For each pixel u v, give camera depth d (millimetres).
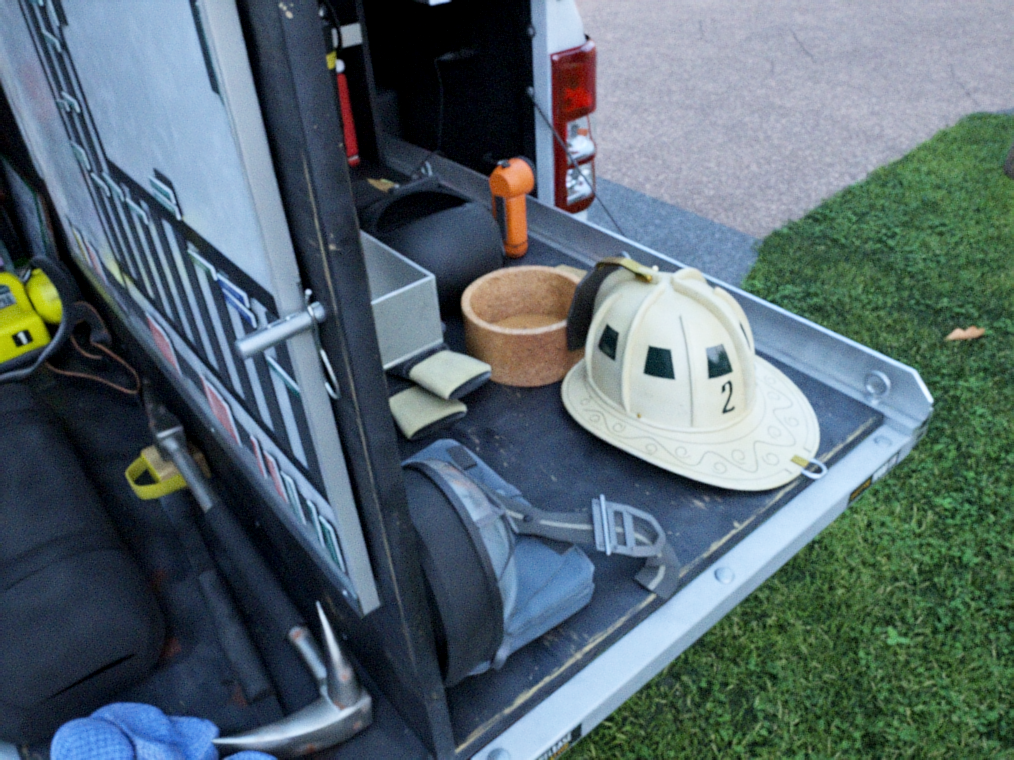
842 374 1205
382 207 1340
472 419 1167
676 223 3898
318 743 752
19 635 777
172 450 1028
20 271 1545
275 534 919
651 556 916
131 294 953
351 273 435
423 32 2109
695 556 940
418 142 2369
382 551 584
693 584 932
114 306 1038
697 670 1959
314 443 534
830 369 1217
